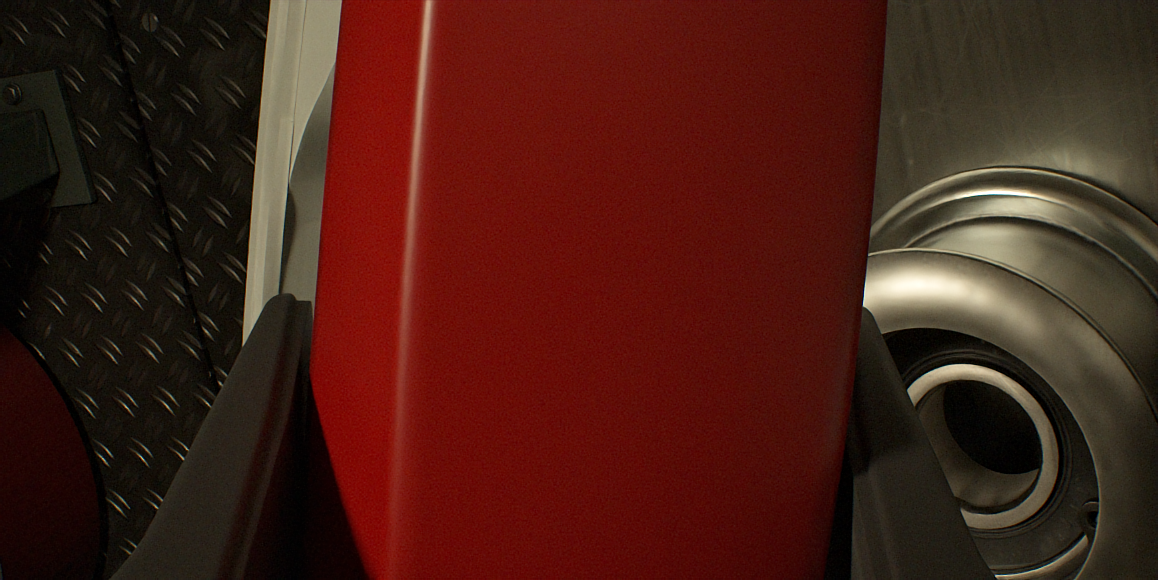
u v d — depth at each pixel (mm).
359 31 151
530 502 145
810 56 146
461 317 144
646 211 144
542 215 143
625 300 144
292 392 158
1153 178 356
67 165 1728
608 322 144
